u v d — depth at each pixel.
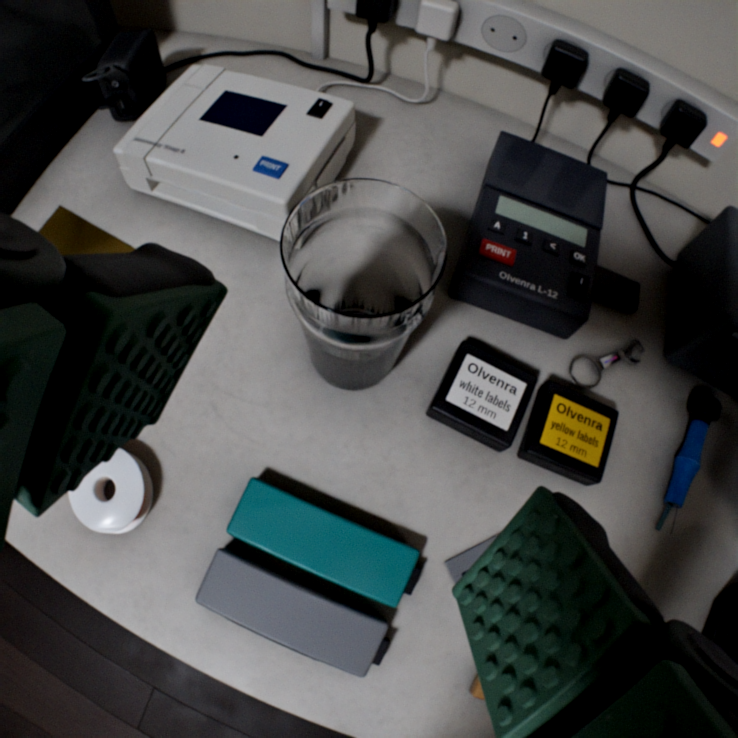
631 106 0.356
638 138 0.437
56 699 0.882
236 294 0.398
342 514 0.349
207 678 0.952
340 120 0.387
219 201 0.386
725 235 0.340
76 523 0.330
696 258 0.386
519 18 0.344
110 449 0.054
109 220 0.416
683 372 0.404
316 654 0.298
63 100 0.404
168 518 0.339
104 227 0.413
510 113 0.489
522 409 0.358
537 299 0.365
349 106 0.393
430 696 0.310
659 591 0.341
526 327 0.406
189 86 0.398
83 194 0.425
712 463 0.378
